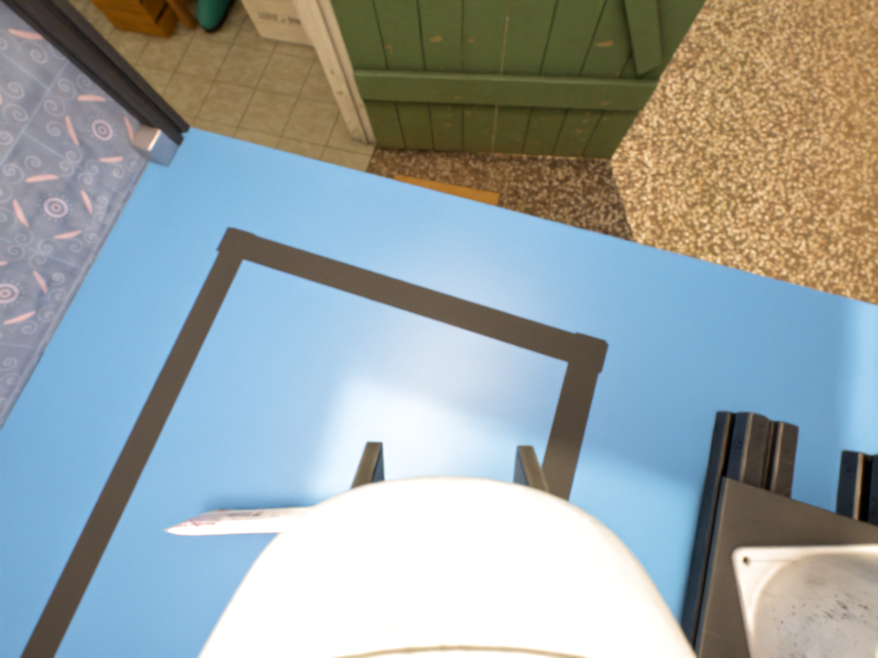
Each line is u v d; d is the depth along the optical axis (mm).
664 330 342
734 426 305
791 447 277
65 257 367
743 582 250
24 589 323
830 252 1196
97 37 317
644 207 1268
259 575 51
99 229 389
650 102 1360
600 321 348
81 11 1619
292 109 1437
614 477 317
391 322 359
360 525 51
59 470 345
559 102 1059
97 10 1614
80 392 361
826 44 1373
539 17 856
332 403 345
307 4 917
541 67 987
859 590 209
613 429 325
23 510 338
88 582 321
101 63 325
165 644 307
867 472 292
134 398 356
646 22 826
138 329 372
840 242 1201
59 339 375
